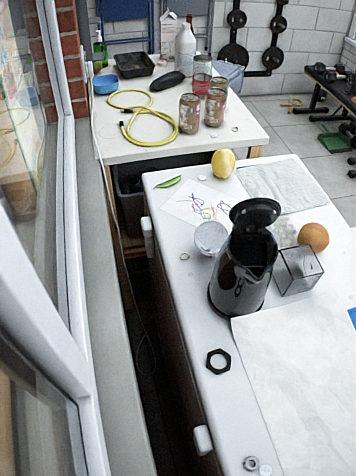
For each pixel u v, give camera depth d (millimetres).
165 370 1447
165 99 1185
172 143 1003
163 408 1337
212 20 2398
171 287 751
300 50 2800
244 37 2616
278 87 3073
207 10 2340
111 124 1072
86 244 754
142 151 975
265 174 990
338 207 2124
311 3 2451
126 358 588
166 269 782
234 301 635
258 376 612
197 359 637
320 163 2424
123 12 2216
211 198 922
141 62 1414
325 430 539
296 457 511
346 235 845
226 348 652
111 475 456
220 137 1029
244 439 537
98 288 681
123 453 481
